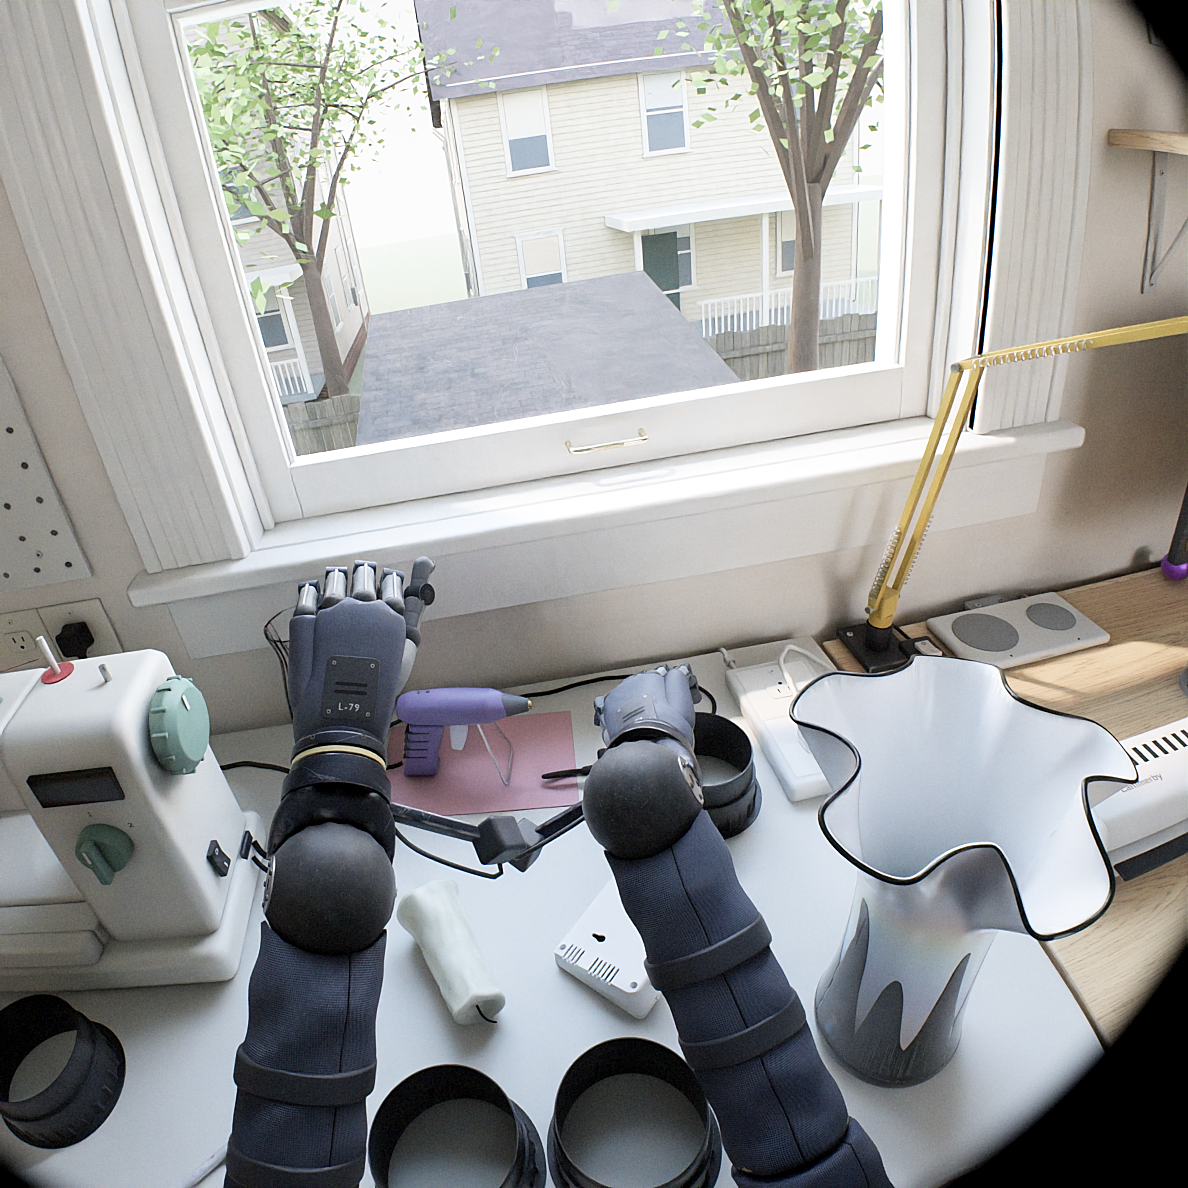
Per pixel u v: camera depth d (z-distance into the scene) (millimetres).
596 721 637
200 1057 530
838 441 845
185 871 552
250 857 667
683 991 365
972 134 697
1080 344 522
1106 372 802
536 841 477
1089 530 904
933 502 750
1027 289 730
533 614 889
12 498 746
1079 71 630
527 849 472
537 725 828
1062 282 732
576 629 904
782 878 608
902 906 341
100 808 516
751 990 355
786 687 786
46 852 650
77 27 560
